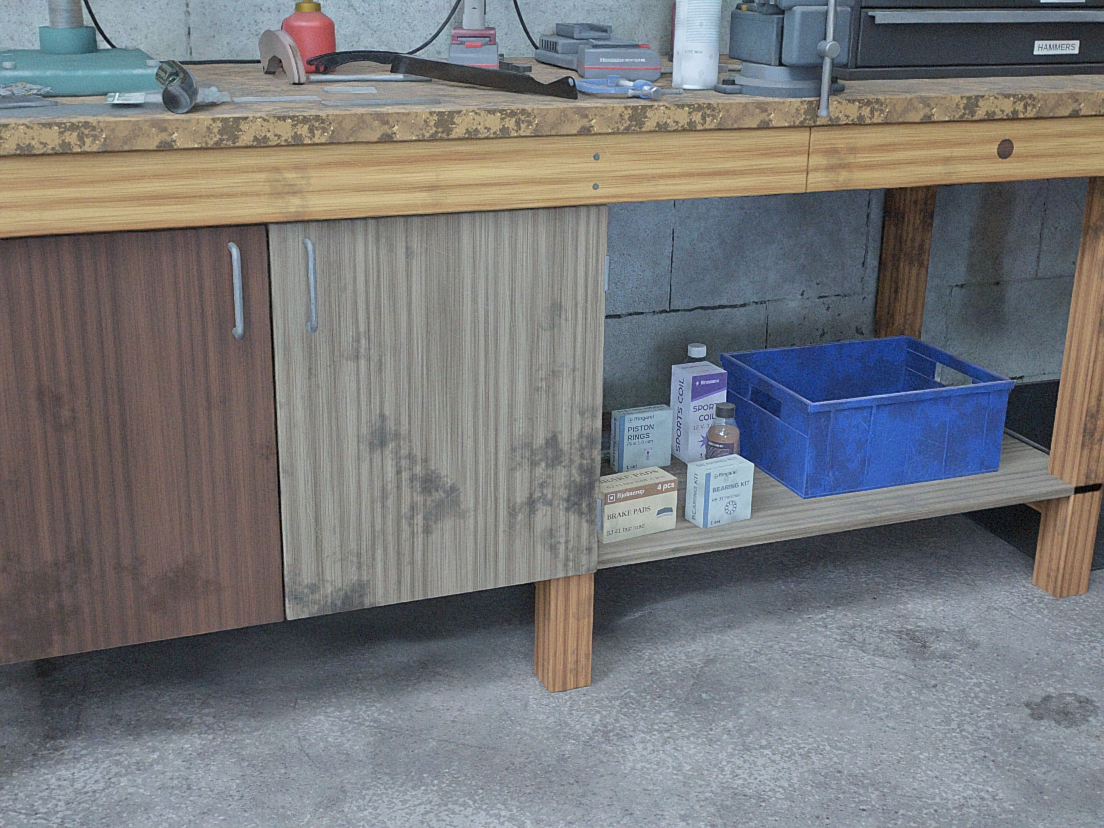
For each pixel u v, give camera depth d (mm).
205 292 1790
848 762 2034
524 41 2542
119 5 2275
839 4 1956
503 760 2023
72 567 1835
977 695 2220
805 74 2009
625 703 2178
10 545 1796
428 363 1932
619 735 2091
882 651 2350
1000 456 2610
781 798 1947
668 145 1946
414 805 1915
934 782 1990
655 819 1895
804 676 2267
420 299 1900
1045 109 2147
